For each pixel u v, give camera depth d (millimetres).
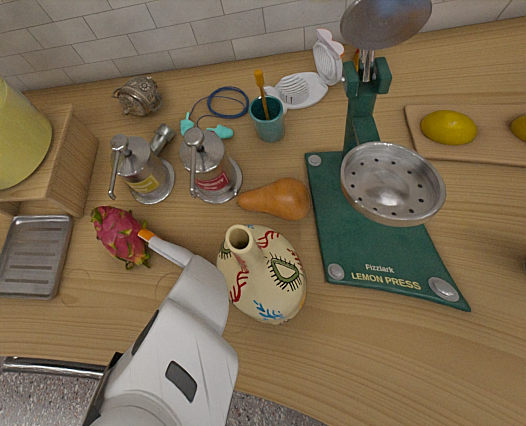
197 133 571
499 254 525
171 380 251
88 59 909
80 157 770
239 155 713
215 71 859
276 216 625
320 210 596
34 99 1027
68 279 687
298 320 535
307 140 685
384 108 671
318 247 578
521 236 531
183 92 855
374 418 480
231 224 642
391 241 544
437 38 719
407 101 665
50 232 754
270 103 685
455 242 537
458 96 645
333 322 523
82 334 623
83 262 696
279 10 722
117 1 744
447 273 513
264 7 719
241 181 677
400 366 492
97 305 641
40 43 878
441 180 381
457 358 488
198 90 843
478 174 574
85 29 821
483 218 545
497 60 664
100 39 843
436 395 480
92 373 746
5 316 689
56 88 1023
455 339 495
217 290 329
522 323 496
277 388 508
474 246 532
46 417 1383
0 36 872
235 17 747
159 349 258
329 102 714
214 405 249
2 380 1498
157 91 842
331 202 598
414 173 412
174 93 863
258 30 770
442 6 683
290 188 581
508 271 516
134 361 256
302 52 806
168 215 691
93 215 628
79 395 1373
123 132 846
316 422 1155
